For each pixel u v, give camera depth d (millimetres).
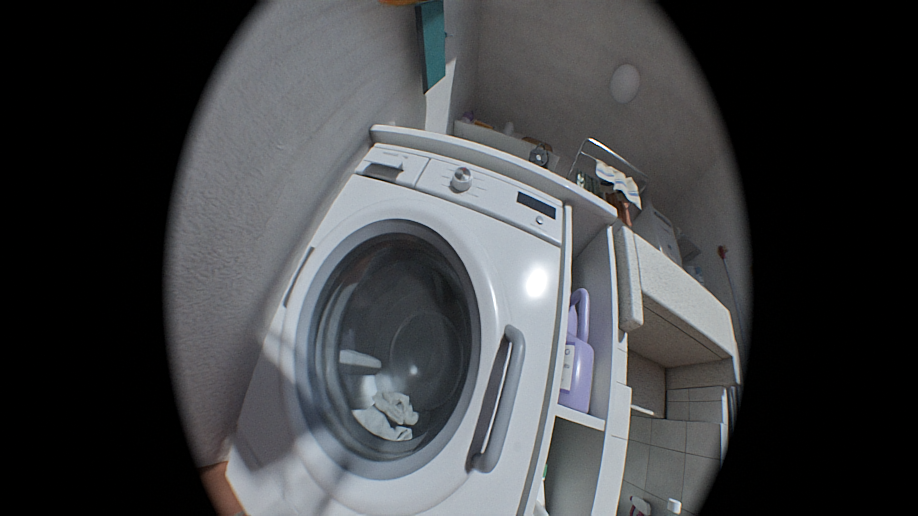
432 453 197
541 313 293
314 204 369
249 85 148
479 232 346
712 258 676
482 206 361
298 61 206
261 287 276
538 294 305
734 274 501
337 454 190
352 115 388
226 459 194
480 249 281
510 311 295
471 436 194
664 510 271
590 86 919
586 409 262
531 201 369
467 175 364
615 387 255
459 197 369
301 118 263
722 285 583
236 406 230
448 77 806
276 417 222
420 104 671
